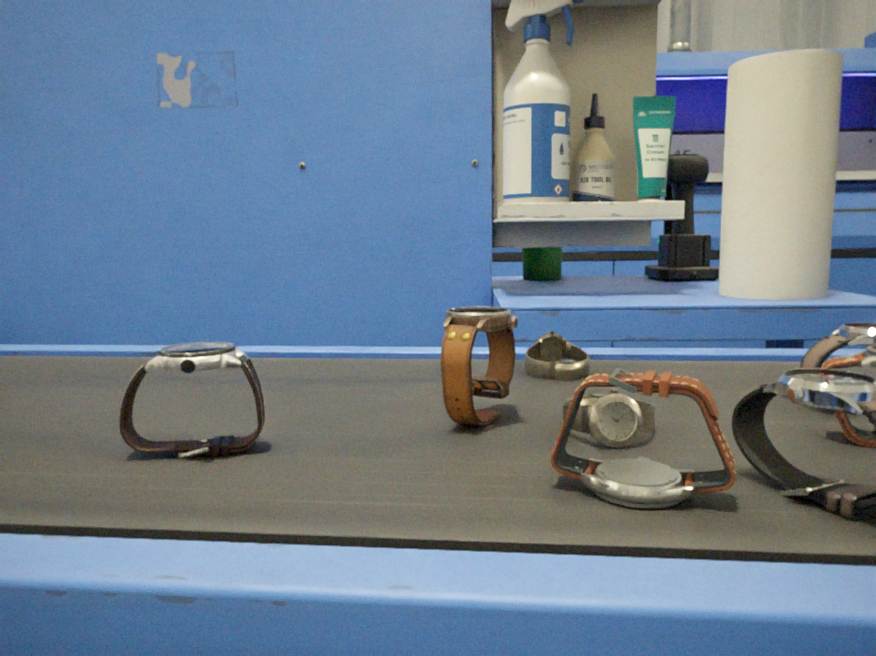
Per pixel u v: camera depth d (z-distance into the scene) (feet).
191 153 3.185
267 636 0.769
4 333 3.341
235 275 3.257
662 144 2.809
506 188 2.915
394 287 3.235
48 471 1.192
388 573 0.793
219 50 3.116
